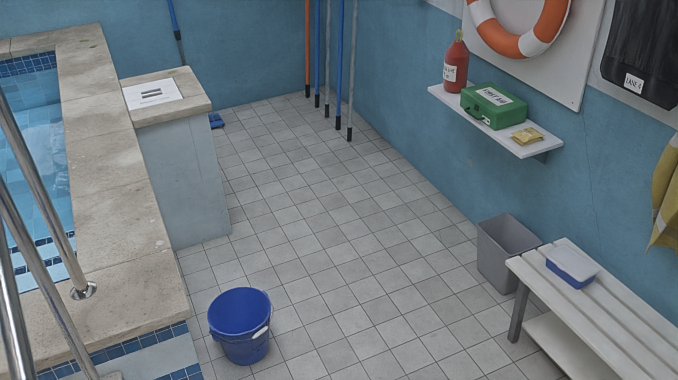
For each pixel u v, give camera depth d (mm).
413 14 3151
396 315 2671
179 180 2885
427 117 3333
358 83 4138
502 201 2864
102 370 1660
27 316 1637
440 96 2709
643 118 1943
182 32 4013
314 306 2740
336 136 4044
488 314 2651
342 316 2681
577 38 2089
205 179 2947
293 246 3103
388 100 3754
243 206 3419
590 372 2229
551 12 2035
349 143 3958
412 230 3167
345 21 4039
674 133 1849
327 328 2626
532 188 2612
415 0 3090
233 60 4286
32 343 1555
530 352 2467
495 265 2692
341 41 3731
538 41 2141
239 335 2294
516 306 2388
